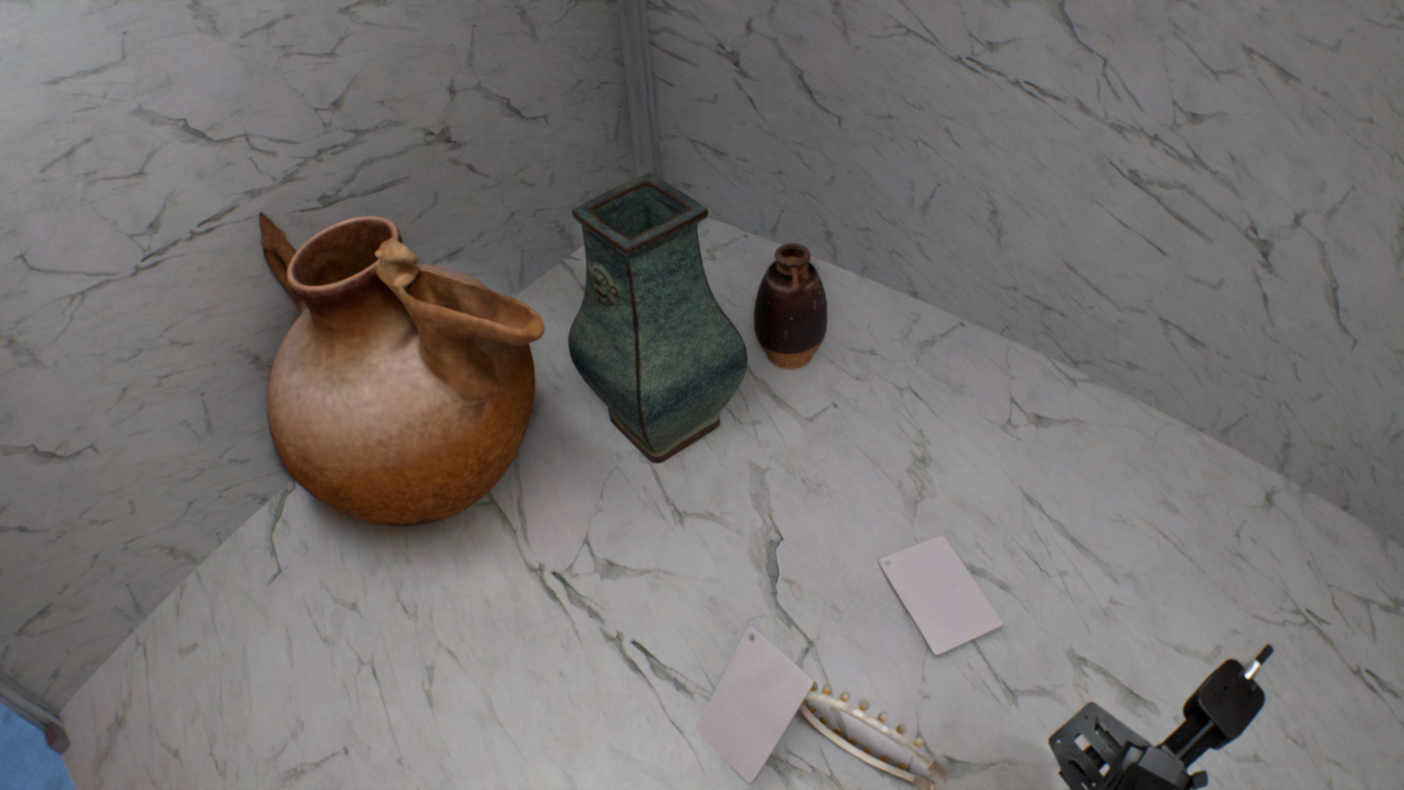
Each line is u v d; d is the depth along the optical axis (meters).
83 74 0.450
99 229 0.537
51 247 0.495
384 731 0.654
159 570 0.733
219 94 0.591
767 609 0.740
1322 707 0.560
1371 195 0.512
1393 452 0.631
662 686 0.688
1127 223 0.762
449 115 0.855
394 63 0.753
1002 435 0.873
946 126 0.845
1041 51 0.701
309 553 0.803
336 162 0.753
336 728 0.653
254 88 0.622
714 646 0.715
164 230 0.604
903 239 1.000
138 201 0.564
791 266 0.857
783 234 1.137
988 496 0.814
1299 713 0.564
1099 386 0.918
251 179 0.670
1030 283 0.909
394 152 0.814
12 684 0.541
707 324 0.773
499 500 0.849
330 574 0.783
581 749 0.645
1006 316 0.967
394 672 0.700
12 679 0.547
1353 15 0.418
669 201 0.719
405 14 0.729
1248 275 0.684
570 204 1.113
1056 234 0.839
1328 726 0.542
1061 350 0.938
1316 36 0.465
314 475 0.662
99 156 0.505
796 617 0.732
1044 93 0.733
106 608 0.671
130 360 0.622
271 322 0.769
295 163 0.709
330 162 0.747
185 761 0.606
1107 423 0.873
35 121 0.426
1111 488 0.805
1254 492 0.774
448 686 0.691
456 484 0.702
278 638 0.723
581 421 0.926
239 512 0.822
